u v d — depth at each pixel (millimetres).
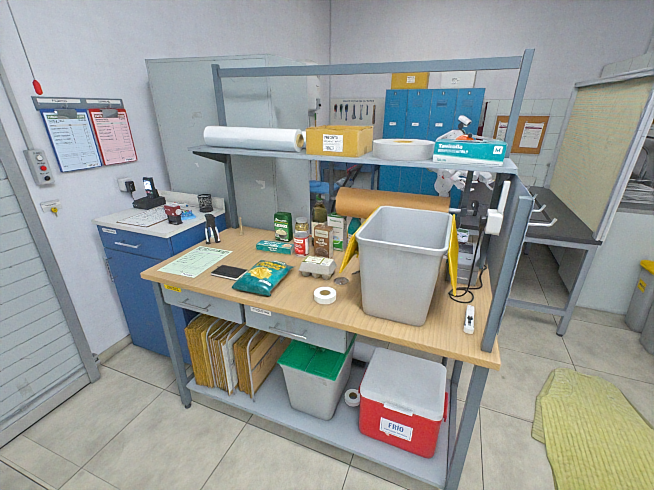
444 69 1280
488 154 1129
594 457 1607
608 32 3625
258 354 1653
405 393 1380
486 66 1227
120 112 2000
